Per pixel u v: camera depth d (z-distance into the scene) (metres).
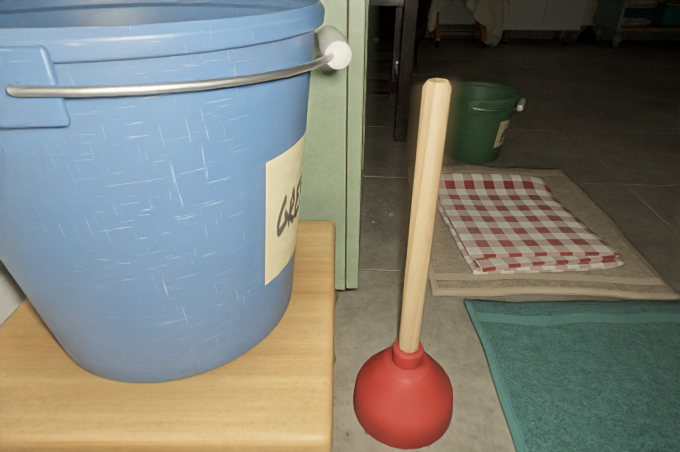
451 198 1.046
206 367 0.343
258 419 0.313
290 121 0.291
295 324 0.394
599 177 1.230
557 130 1.567
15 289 0.462
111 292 0.276
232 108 0.242
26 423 0.310
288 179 0.316
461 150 1.301
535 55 2.790
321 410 0.319
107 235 0.249
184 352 0.323
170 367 0.329
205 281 0.294
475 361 0.666
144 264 0.267
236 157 0.260
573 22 3.039
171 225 0.258
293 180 0.326
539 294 0.800
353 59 0.488
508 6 2.961
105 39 0.187
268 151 0.280
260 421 0.311
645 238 0.961
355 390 0.581
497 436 0.561
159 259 0.268
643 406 0.592
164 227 0.257
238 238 0.293
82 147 0.216
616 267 0.855
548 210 1.008
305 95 0.309
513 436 0.551
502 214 0.994
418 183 0.422
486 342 0.685
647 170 1.272
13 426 0.308
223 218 0.276
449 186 1.088
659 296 0.780
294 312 0.407
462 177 1.105
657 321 0.726
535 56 2.761
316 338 0.380
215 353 0.339
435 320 0.741
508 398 0.597
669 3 3.111
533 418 0.572
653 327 0.715
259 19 0.225
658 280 0.819
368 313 0.756
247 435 0.303
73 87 0.184
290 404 0.323
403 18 1.262
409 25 1.269
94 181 0.228
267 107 0.262
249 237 0.301
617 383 0.625
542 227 0.946
